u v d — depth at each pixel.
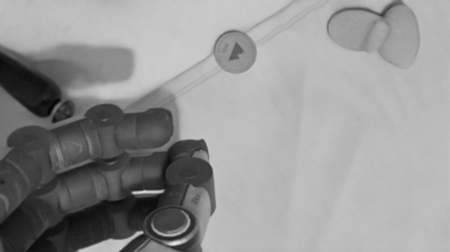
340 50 0.722
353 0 0.724
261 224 0.718
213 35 0.724
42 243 0.625
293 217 0.719
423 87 0.722
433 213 0.719
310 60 0.722
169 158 0.632
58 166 0.603
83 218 0.639
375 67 0.722
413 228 0.718
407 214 0.719
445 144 0.720
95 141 0.605
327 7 0.723
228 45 0.720
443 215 0.719
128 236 0.654
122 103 0.722
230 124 0.721
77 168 0.625
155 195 0.653
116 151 0.616
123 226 0.649
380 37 0.707
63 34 0.724
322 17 0.723
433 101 0.721
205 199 0.603
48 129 0.604
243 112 0.721
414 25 0.709
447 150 0.720
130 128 0.608
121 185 0.631
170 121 0.614
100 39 0.724
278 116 0.721
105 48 0.724
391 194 0.719
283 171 0.720
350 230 0.718
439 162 0.720
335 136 0.720
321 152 0.720
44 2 0.725
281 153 0.720
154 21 0.724
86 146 0.604
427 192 0.719
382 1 0.724
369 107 0.721
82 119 0.609
